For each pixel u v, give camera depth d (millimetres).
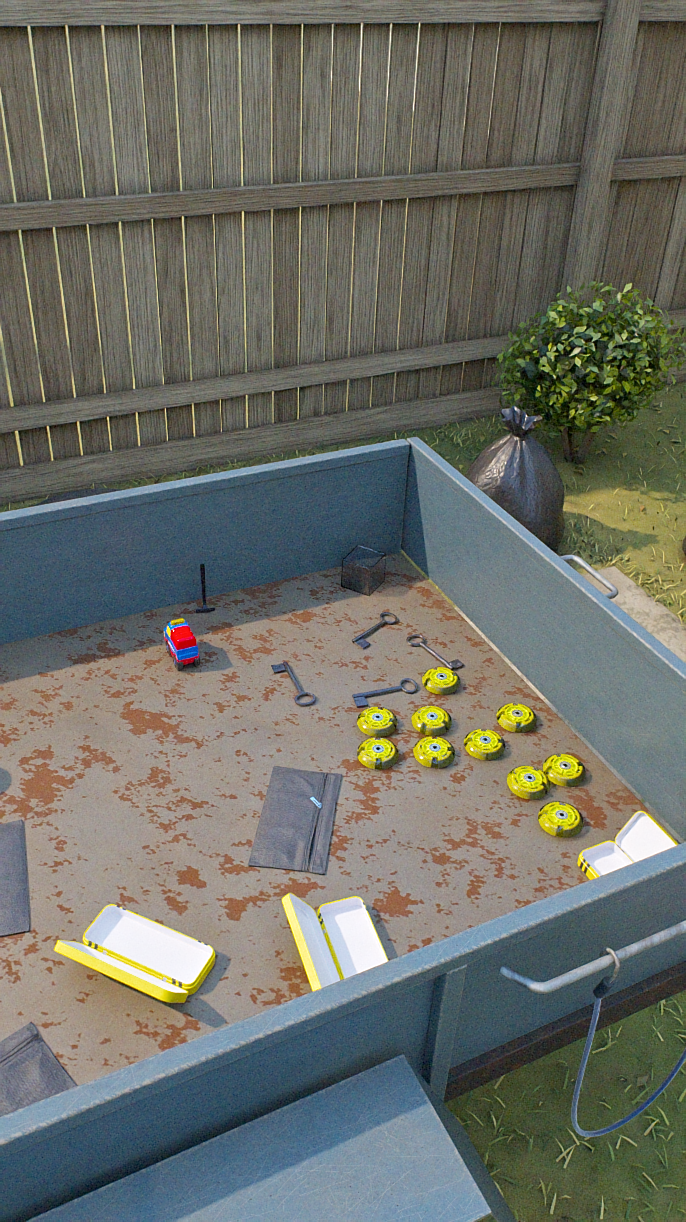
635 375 3651
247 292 3633
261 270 3612
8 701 2016
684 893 1453
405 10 3301
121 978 1436
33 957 1540
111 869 1683
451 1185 1160
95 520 2104
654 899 1421
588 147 3837
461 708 2051
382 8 3266
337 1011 1166
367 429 4157
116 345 3526
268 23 3140
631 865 1344
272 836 1741
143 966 1508
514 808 1831
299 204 3494
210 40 3137
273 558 2363
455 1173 1171
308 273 3698
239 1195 1142
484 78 3594
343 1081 1256
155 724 1977
